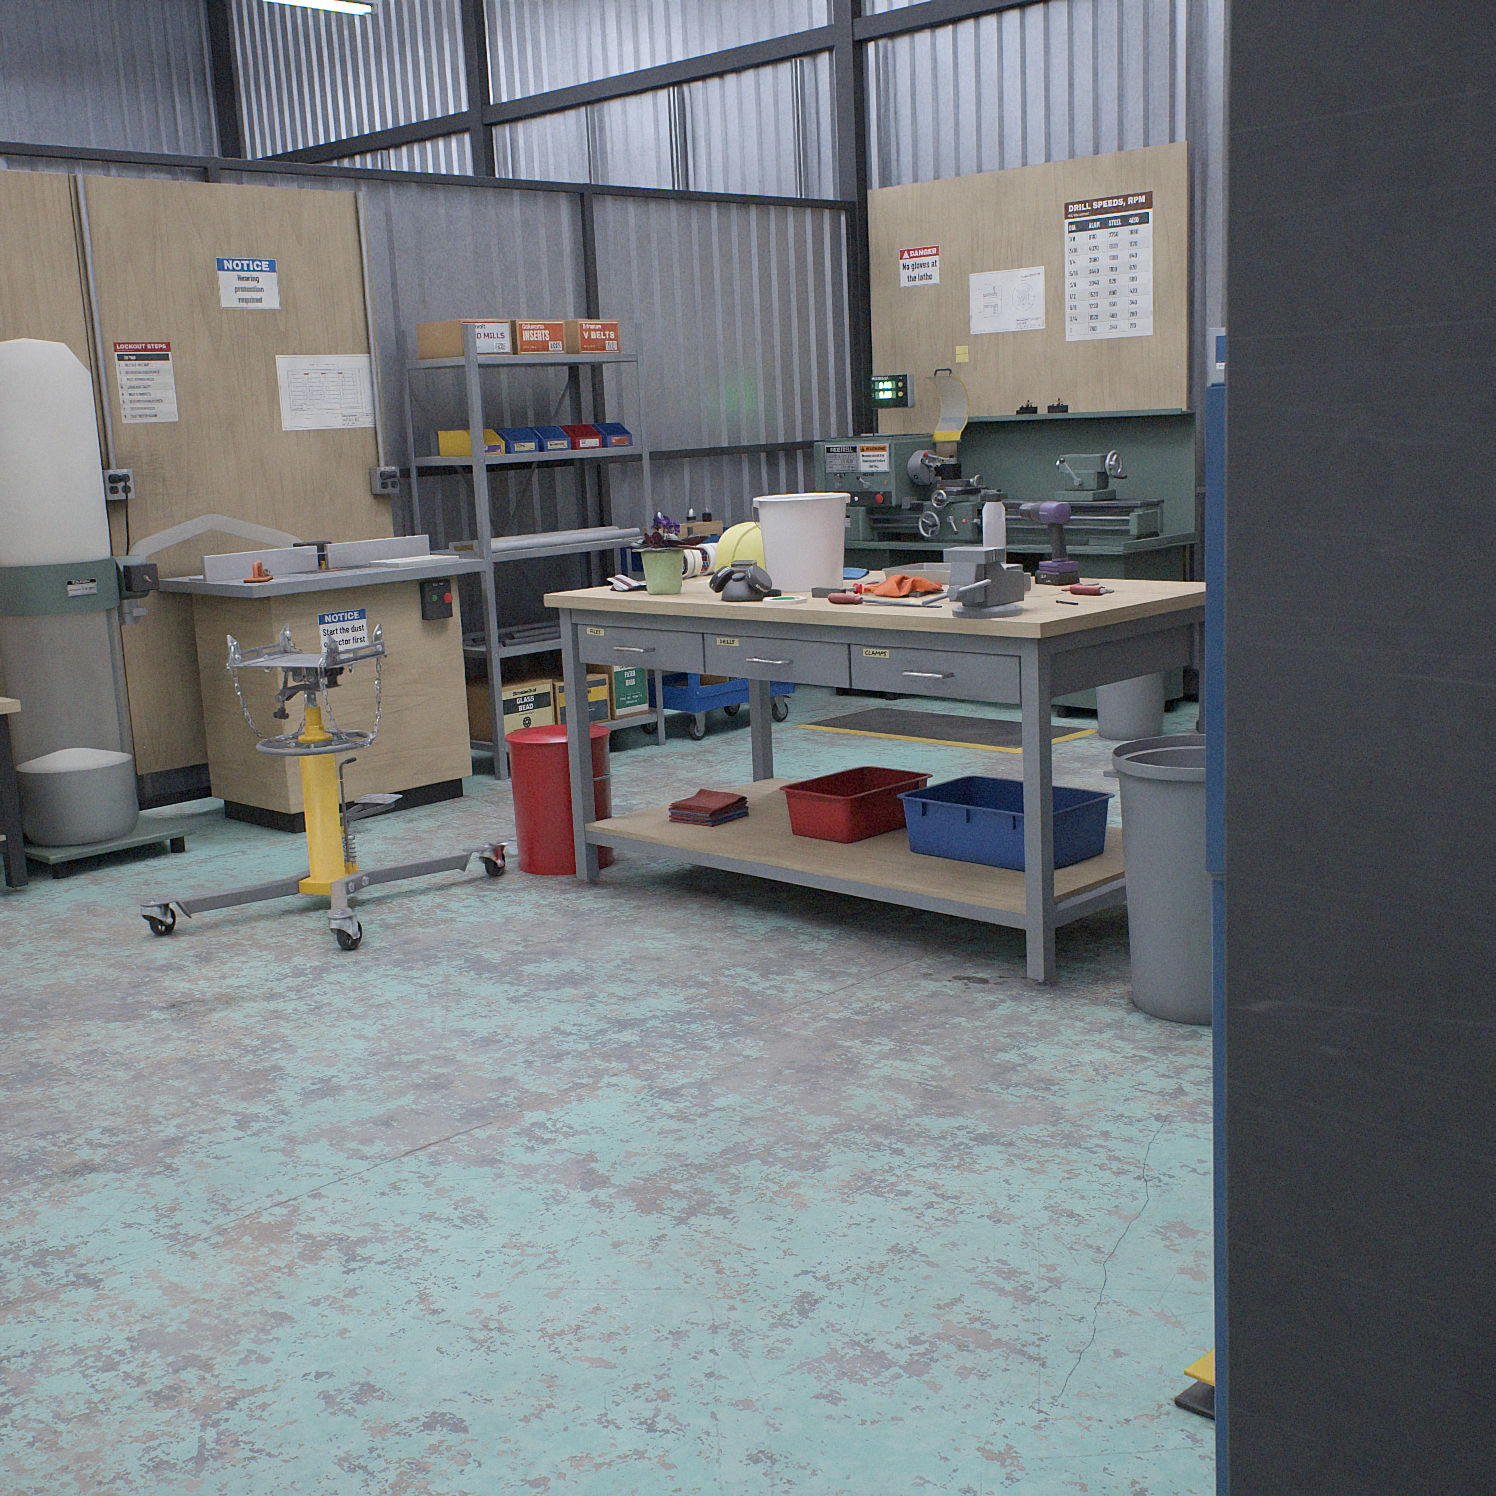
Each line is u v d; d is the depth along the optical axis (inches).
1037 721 172.39
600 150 418.76
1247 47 31.65
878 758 295.42
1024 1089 152.22
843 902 211.43
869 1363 110.30
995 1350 111.14
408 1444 104.11
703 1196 134.51
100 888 234.75
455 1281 123.25
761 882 222.01
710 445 346.33
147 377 262.78
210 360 269.39
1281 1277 35.12
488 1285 122.45
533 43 428.51
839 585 209.08
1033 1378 107.84
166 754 270.25
